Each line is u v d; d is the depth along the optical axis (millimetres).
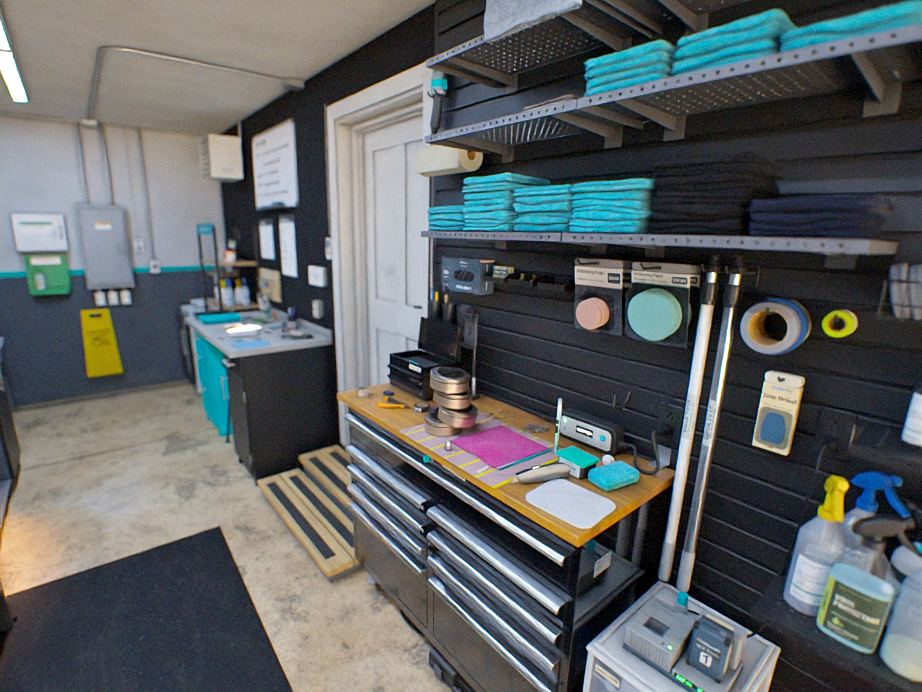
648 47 940
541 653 1177
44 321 4002
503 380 1835
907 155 873
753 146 1065
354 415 1881
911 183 865
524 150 1592
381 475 1708
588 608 1140
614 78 1007
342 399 1857
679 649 1044
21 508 2611
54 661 1671
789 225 800
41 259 3901
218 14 1971
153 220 4382
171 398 4443
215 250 3781
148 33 2156
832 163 956
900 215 885
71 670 1640
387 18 2009
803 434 1076
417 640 1843
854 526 839
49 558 2218
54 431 3639
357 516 1923
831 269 996
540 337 1675
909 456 803
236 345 2820
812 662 1111
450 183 1914
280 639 1826
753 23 803
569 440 1496
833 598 865
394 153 2502
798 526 995
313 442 3146
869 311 946
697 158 908
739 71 808
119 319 4363
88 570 2148
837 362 1000
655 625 1115
